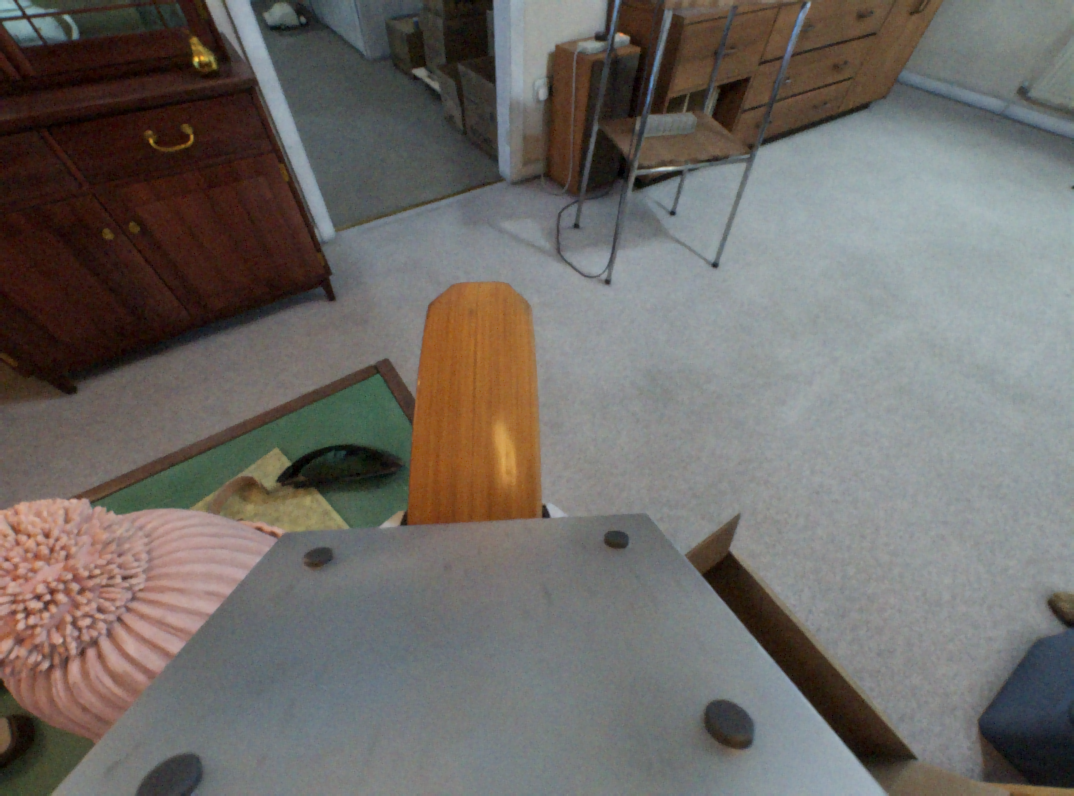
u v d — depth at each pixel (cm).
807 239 209.3
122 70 111.4
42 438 137.2
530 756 5.4
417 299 179.1
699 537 121.5
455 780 5.2
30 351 130.8
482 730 5.8
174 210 126.3
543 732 5.8
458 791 5.0
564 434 141.1
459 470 16.6
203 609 31.1
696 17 174.6
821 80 247.0
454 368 17.9
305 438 59.8
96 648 27.8
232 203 133.0
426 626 7.7
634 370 157.9
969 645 106.5
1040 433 144.2
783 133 272.0
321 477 56.4
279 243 148.5
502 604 8.3
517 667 6.8
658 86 195.2
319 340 164.4
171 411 144.1
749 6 185.0
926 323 175.2
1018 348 167.6
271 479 55.7
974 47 300.3
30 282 119.7
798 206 227.1
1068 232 216.4
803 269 195.2
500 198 227.3
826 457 137.5
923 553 119.8
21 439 136.9
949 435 143.2
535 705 6.2
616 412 146.6
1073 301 184.8
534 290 183.7
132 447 135.8
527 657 7.0
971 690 101.0
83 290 127.5
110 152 111.1
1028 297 185.9
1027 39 280.3
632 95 209.0
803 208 226.0
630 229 212.0
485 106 235.3
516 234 208.0
